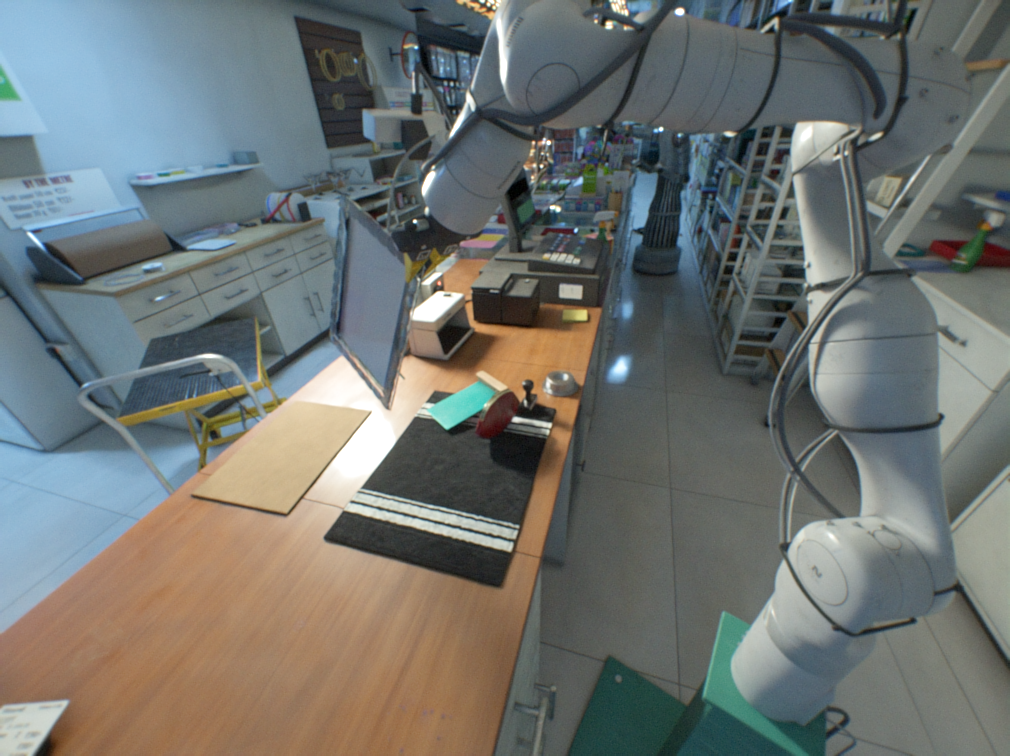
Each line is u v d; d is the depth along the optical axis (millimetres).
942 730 1115
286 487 749
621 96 294
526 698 698
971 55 1557
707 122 320
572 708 1188
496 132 333
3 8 1748
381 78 4215
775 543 1601
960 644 1286
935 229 1878
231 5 2663
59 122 1961
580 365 1069
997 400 1251
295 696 482
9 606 1511
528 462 778
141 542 668
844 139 339
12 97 1726
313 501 727
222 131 2717
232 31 2691
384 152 4027
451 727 452
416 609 560
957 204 1808
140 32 2218
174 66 2396
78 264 1920
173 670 510
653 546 1611
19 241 1887
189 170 2470
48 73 1904
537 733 525
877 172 362
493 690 479
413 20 4086
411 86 4753
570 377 974
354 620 551
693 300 3573
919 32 1571
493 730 448
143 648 532
